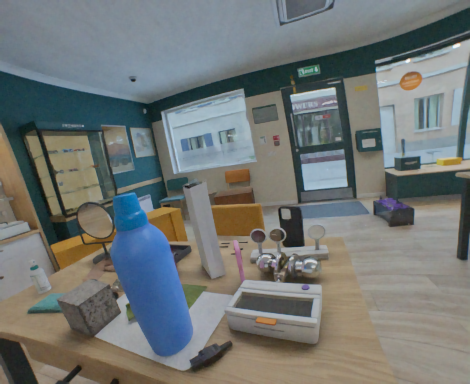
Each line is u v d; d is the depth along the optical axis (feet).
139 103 13.694
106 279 2.505
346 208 10.466
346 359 1.080
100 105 10.730
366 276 5.078
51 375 3.732
